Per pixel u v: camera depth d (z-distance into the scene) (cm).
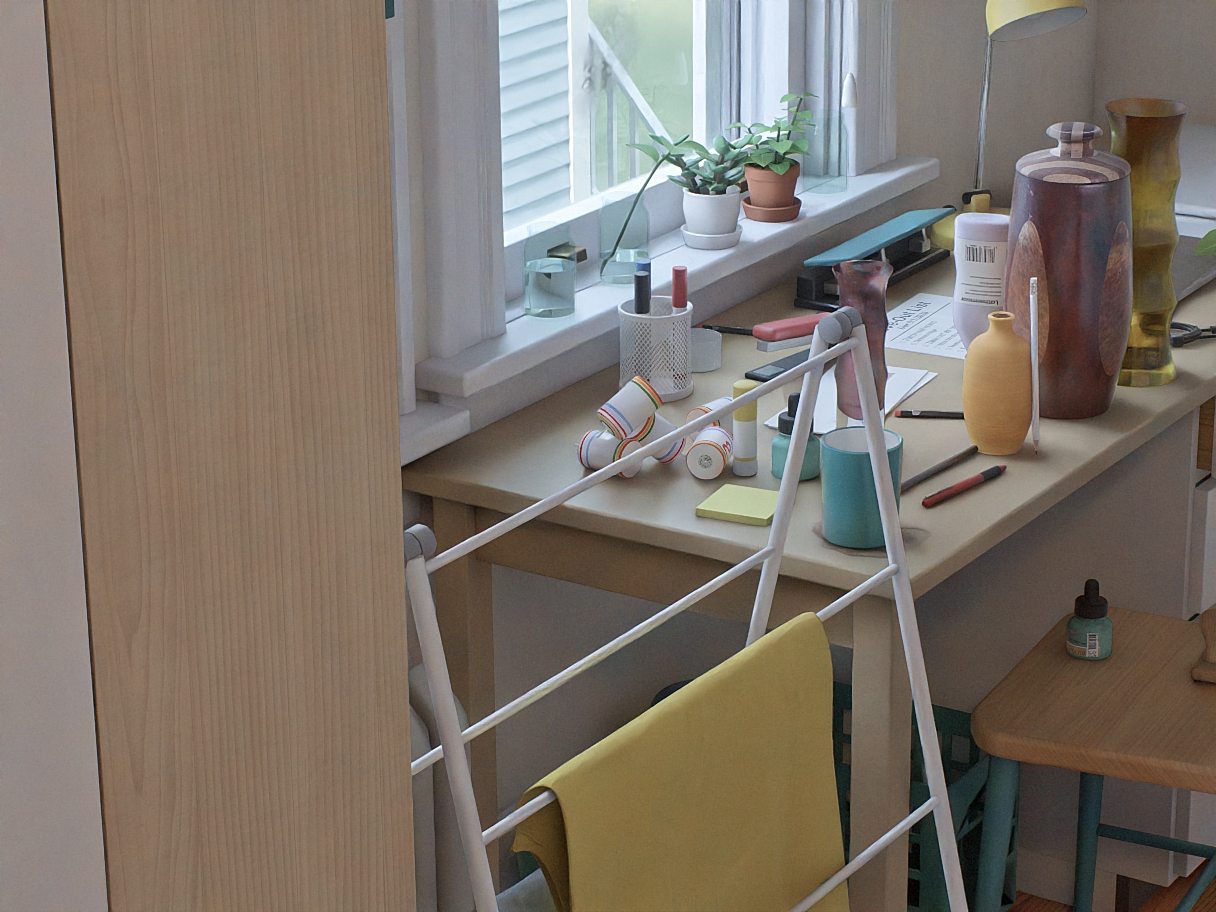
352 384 196.7
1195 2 451.2
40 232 166.7
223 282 184.2
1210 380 351.1
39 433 169.4
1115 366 337.1
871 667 303.2
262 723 195.1
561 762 370.5
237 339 186.3
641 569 317.1
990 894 340.4
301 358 191.8
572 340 343.2
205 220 181.9
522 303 350.9
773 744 266.3
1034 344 324.1
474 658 332.2
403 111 318.0
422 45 321.7
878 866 309.6
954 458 325.4
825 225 387.0
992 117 436.8
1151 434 339.1
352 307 195.3
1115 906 387.4
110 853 184.8
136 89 174.9
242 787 194.5
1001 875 340.2
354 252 194.4
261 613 193.0
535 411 343.0
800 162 402.6
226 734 192.2
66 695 175.1
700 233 370.4
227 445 187.3
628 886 251.4
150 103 176.1
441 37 321.2
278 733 196.6
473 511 327.1
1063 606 379.1
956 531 307.5
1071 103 457.9
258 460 190.0
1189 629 358.1
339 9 188.9
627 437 323.6
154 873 188.7
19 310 166.4
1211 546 368.9
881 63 403.0
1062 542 376.7
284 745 197.4
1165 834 380.5
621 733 249.6
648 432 322.8
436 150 324.7
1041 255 331.6
